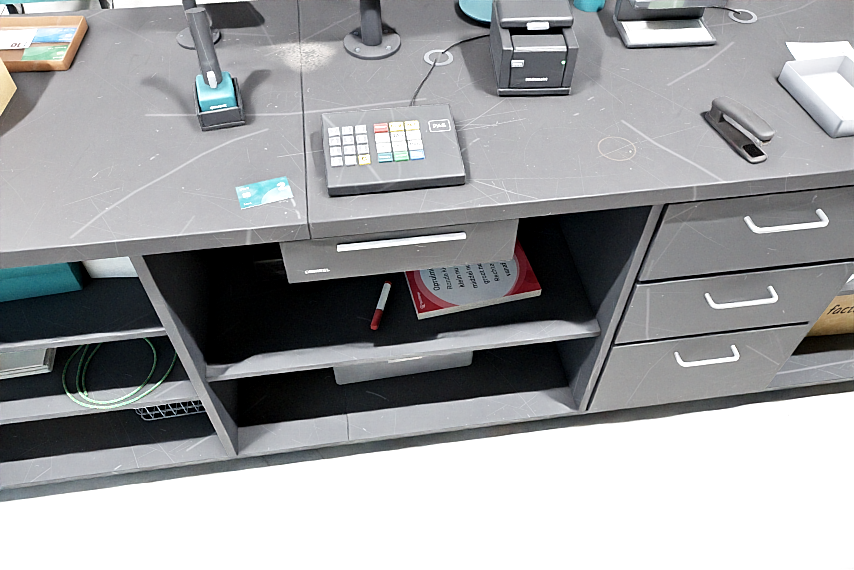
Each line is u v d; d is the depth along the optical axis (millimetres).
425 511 1707
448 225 1134
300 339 1497
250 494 1733
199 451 1681
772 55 1389
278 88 1306
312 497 1728
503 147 1195
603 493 1740
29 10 3276
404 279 1611
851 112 1251
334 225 1084
